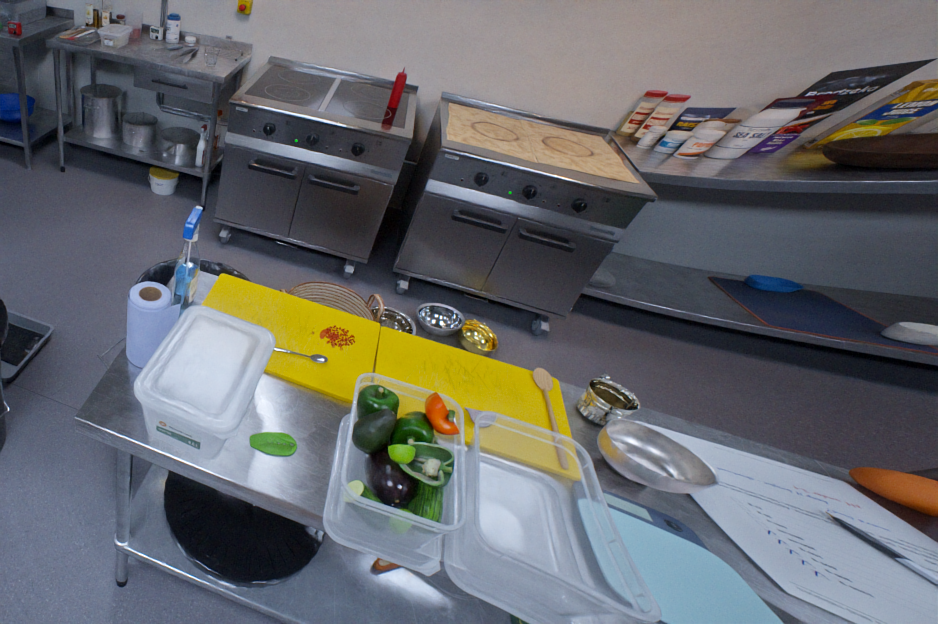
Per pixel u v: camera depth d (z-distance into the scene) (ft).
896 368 9.550
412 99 9.778
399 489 3.108
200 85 10.172
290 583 4.798
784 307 9.396
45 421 7.132
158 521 5.176
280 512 3.397
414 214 9.077
